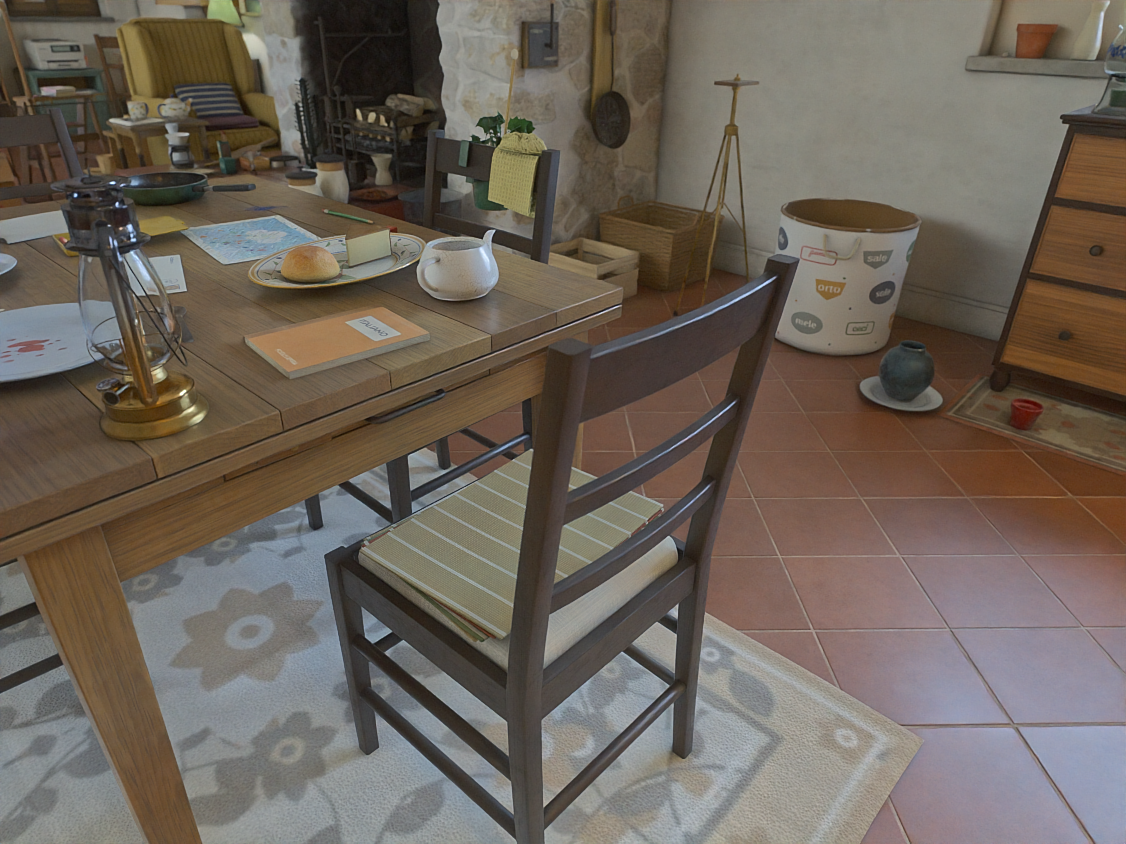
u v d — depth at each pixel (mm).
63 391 898
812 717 1411
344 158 3345
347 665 1227
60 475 739
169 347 778
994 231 2966
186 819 1030
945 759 1346
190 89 5074
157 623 1598
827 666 1534
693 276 3669
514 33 2973
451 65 3242
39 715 1389
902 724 1411
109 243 703
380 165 3767
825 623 1641
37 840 1181
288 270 1210
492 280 1184
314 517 1873
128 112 5158
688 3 3518
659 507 1165
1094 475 2189
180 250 1415
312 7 3980
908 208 3158
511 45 2988
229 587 1699
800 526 1950
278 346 998
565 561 1052
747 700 1443
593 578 876
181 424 818
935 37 2879
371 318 1093
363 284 1259
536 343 1154
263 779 1280
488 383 1194
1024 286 2475
